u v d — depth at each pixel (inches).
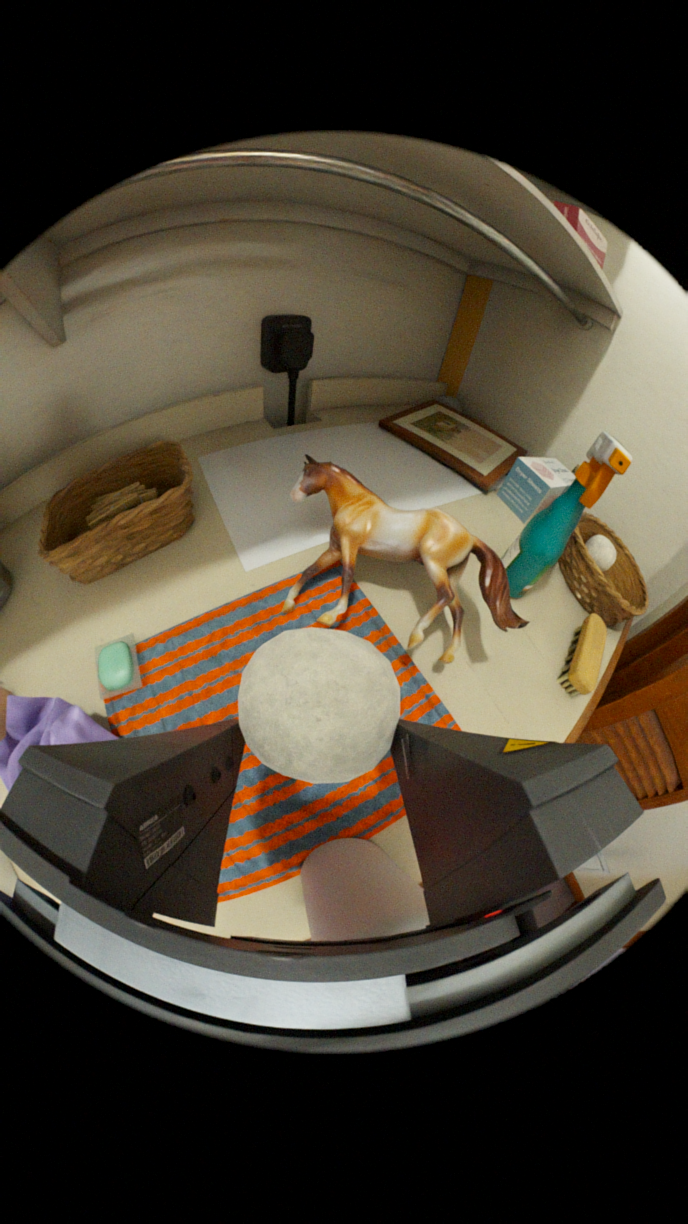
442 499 15.73
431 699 9.32
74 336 7.07
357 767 3.57
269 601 10.73
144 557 11.31
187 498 10.89
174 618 10.00
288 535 12.76
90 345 8.43
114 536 9.25
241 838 6.20
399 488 15.69
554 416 16.34
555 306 9.51
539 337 12.92
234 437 17.28
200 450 16.17
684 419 5.61
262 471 15.22
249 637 9.87
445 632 11.02
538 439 18.85
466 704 9.47
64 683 7.70
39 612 8.92
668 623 10.55
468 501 16.12
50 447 11.67
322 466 10.45
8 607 8.56
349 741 3.39
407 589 11.94
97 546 8.96
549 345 12.69
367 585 11.81
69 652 8.40
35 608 8.97
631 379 8.24
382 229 8.25
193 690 8.55
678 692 7.20
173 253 6.11
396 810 7.18
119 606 9.88
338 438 18.18
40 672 7.58
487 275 11.55
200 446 16.45
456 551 8.77
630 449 11.52
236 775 3.68
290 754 3.31
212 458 15.66
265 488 14.41
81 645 8.68
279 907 5.00
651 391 7.19
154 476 12.89
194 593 10.68
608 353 8.61
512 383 18.02
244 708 3.78
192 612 10.24
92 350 8.82
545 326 11.71
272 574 11.58
